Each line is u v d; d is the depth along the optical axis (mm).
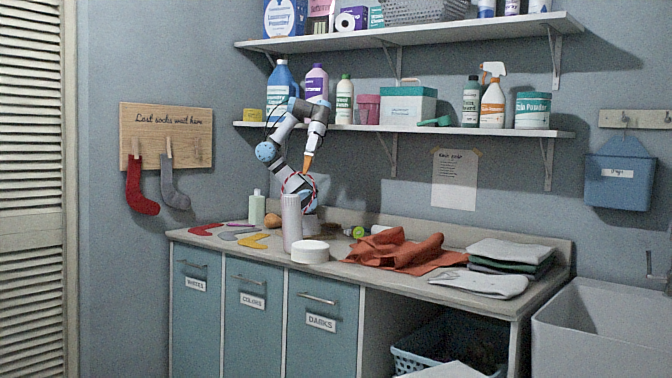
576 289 1731
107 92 1936
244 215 2564
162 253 2195
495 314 1392
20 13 1823
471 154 2054
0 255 1847
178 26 2161
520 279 1557
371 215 2304
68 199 1971
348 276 1652
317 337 1773
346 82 2176
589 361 1294
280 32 2436
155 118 2093
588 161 1730
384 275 1635
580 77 1812
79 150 1933
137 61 2024
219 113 2379
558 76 1849
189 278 2150
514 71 1942
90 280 1946
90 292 1951
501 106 1820
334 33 2077
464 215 2086
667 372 1197
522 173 1945
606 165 1698
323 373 1766
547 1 1782
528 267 1620
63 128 1961
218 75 2355
